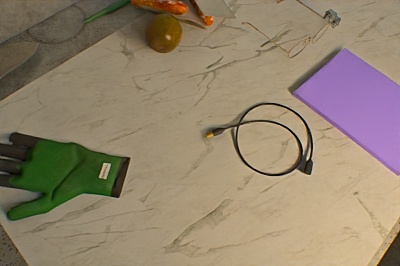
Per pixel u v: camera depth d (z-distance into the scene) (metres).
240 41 0.670
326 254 0.464
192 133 0.557
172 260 0.453
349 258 0.462
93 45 0.651
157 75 0.619
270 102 0.595
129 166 0.522
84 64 0.626
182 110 0.580
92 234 0.467
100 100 0.585
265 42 0.671
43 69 0.618
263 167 0.528
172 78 0.617
